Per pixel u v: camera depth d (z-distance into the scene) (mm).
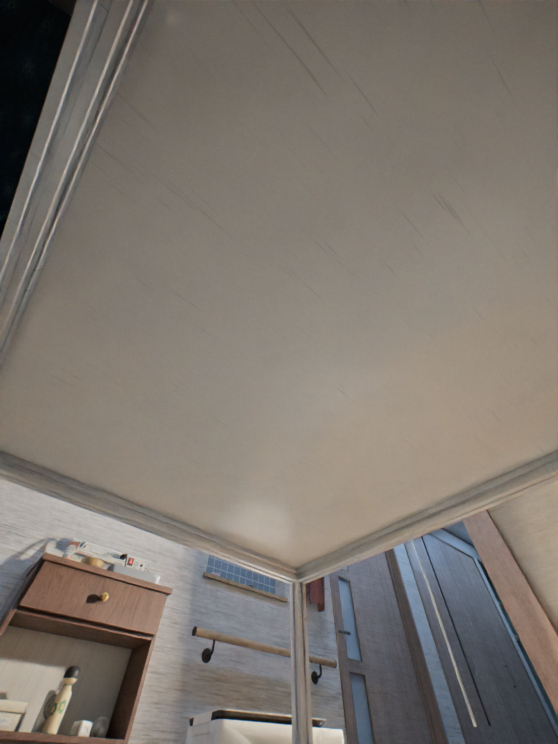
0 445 679
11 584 1213
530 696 2953
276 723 889
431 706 2177
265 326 496
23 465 699
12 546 1283
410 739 1981
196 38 306
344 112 339
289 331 501
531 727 2676
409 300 467
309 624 1934
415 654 2415
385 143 354
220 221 405
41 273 449
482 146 355
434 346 515
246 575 1971
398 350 521
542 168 367
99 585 1215
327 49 310
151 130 350
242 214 400
